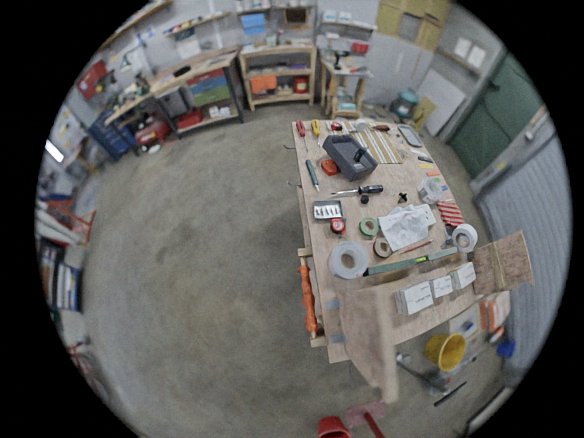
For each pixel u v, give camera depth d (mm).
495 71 592
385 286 465
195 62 1368
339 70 1286
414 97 1776
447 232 528
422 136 1992
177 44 1007
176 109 1957
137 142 1832
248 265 1268
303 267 530
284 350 1019
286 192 1530
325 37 1364
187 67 1103
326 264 494
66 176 1187
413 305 383
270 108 2125
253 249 1320
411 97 1783
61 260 1017
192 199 1504
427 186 560
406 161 672
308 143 692
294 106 2141
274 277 1237
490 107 971
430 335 1010
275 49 1309
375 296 206
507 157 932
